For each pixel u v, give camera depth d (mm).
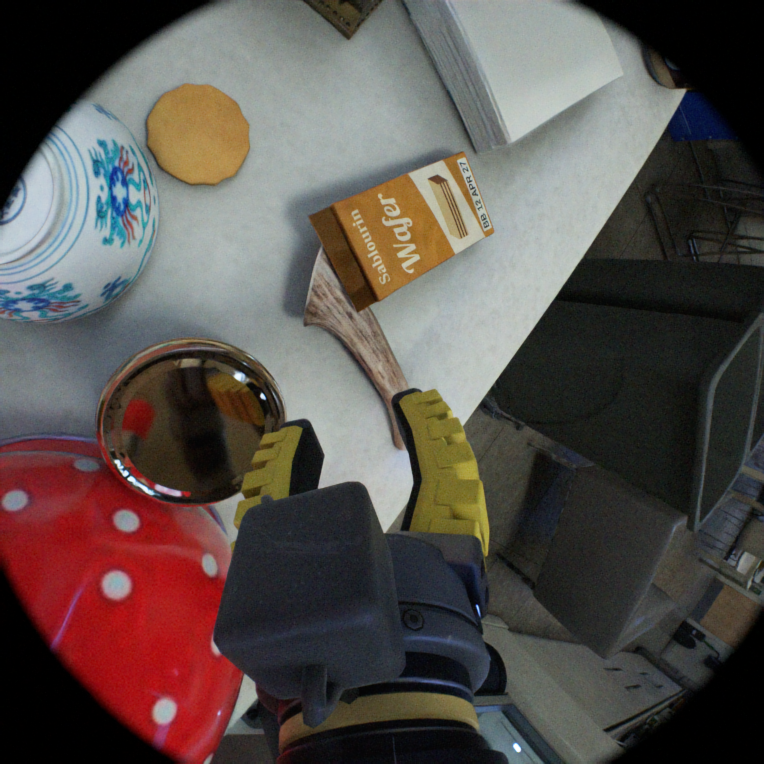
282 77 190
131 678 116
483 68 203
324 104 205
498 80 210
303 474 133
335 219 196
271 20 176
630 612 1297
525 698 1456
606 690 2199
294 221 219
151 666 125
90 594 123
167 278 197
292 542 55
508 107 219
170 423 159
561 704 1573
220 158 184
